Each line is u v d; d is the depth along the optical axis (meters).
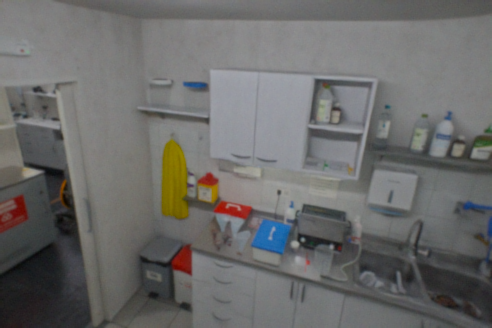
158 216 2.945
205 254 2.133
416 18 1.687
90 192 2.151
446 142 1.794
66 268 3.133
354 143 2.091
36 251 3.292
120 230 2.499
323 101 1.824
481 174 1.920
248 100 1.937
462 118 1.863
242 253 2.072
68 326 2.516
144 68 2.483
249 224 2.415
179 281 2.654
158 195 2.862
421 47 1.817
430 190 2.043
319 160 2.159
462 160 1.792
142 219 2.778
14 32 1.513
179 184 2.687
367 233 2.276
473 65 1.769
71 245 3.486
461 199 2.000
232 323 2.254
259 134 1.986
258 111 1.938
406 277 2.105
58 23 1.711
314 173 1.987
